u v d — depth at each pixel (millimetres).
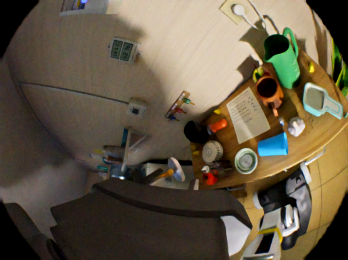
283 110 223
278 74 186
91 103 455
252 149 320
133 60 299
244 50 267
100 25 171
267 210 492
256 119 324
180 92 460
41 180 494
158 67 349
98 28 178
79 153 1163
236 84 413
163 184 123
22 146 258
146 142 879
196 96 483
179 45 280
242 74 363
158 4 154
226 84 418
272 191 524
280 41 118
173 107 524
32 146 417
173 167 297
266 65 276
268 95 272
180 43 273
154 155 1181
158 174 286
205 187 480
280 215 199
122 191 55
